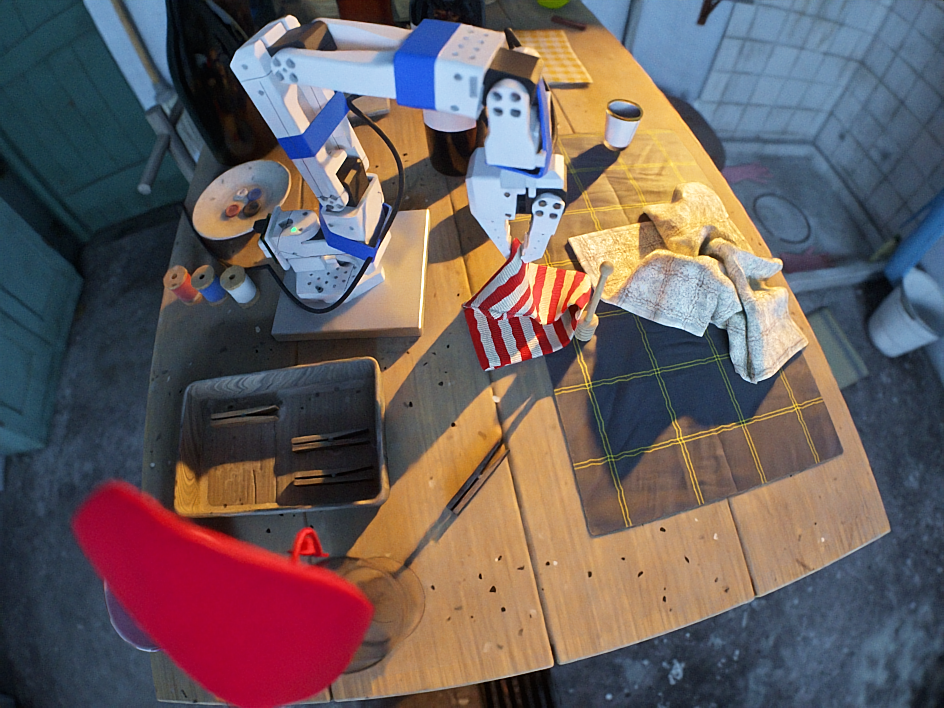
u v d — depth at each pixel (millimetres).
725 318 412
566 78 614
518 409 402
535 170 264
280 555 344
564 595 336
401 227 466
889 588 1035
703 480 374
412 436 391
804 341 429
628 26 1146
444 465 380
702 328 410
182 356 420
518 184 277
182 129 1068
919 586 1025
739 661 986
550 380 414
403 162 536
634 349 426
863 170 1496
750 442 388
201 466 364
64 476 1150
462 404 404
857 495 364
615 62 658
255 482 365
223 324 436
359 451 379
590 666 999
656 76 1376
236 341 429
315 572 104
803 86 1426
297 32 209
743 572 340
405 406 402
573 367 418
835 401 406
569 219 494
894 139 1280
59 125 1087
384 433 373
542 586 340
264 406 384
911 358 1375
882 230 1488
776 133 1676
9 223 1023
